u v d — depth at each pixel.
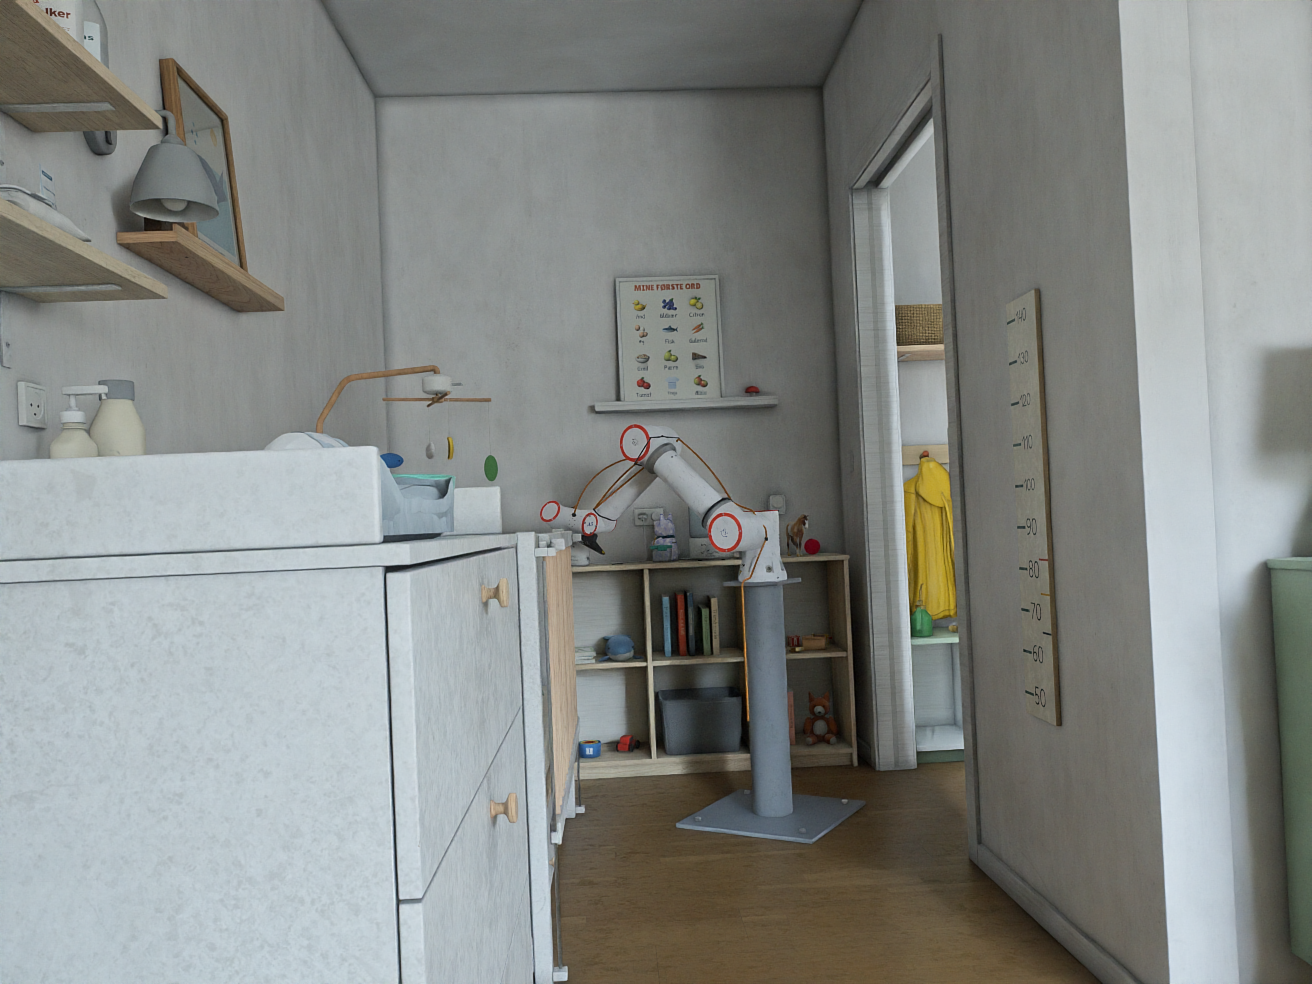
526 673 2.123
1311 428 1.860
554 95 4.189
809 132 4.235
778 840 3.011
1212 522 1.817
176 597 0.803
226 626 0.804
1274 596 1.826
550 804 2.684
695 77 4.098
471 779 1.096
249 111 2.641
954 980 2.067
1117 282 1.876
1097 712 2.027
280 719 0.804
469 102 4.173
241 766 0.802
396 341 4.139
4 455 1.510
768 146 4.226
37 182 1.630
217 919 0.799
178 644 0.802
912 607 4.142
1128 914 1.936
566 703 2.710
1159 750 1.804
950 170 2.741
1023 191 2.274
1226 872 1.805
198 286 2.232
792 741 3.950
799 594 4.174
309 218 3.143
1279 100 1.870
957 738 3.929
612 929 2.404
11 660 0.796
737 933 2.349
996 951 2.194
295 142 3.032
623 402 4.072
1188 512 1.815
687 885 2.672
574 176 4.186
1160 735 1.805
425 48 3.752
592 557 4.158
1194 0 1.866
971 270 2.616
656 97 4.209
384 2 3.415
